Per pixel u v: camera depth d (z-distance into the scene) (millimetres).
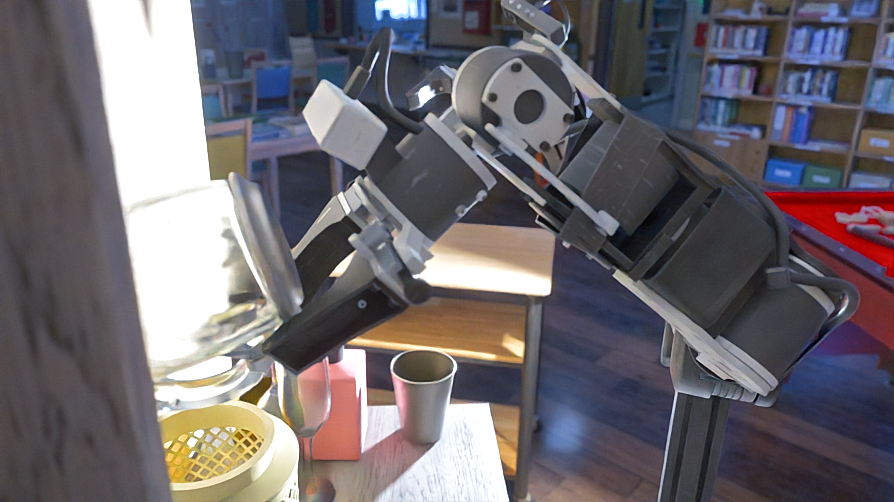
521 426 1881
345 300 330
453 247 1988
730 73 5420
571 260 3981
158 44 766
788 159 5457
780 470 2214
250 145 3245
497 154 422
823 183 5159
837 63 4872
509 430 2200
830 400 2611
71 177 171
